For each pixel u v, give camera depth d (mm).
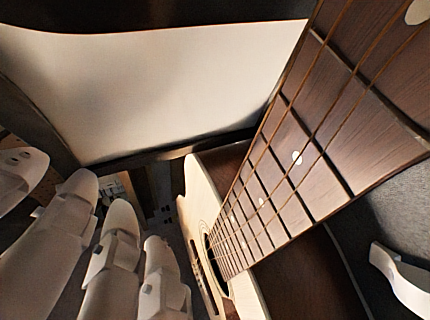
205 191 285
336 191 80
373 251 196
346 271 233
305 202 98
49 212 64
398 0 53
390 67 55
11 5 111
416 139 53
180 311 74
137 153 255
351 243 225
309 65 77
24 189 69
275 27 176
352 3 59
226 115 256
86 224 71
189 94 205
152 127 226
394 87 55
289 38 191
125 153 246
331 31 60
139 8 122
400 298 174
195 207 377
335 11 63
